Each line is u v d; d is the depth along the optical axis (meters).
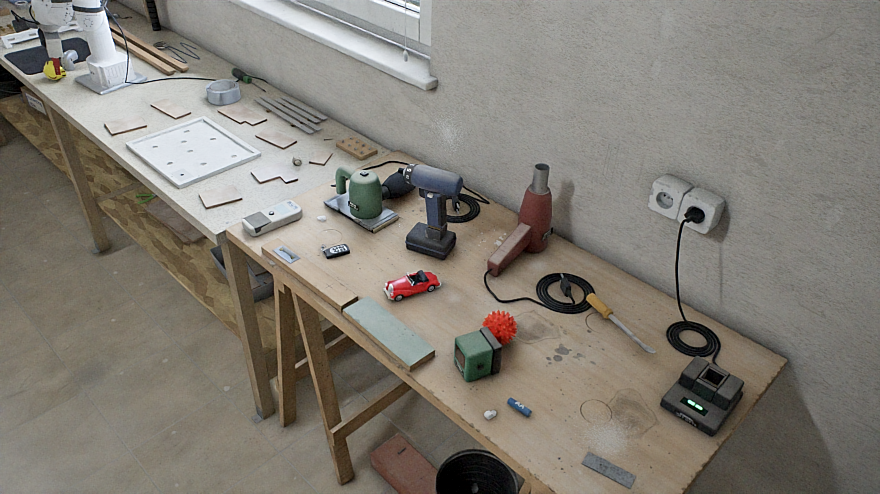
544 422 1.261
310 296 1.521
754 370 1.378
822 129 1.173
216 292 2.371
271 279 2.415
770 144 1.249
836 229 1.229
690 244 1.467
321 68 2.185
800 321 1.359
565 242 1.705
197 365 2.407
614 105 1.454
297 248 1.658
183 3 2.677
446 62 1.764
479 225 1.753
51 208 3.144
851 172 1.169
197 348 2.470
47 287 2.712
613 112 1.463
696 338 1.446
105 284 2.735
